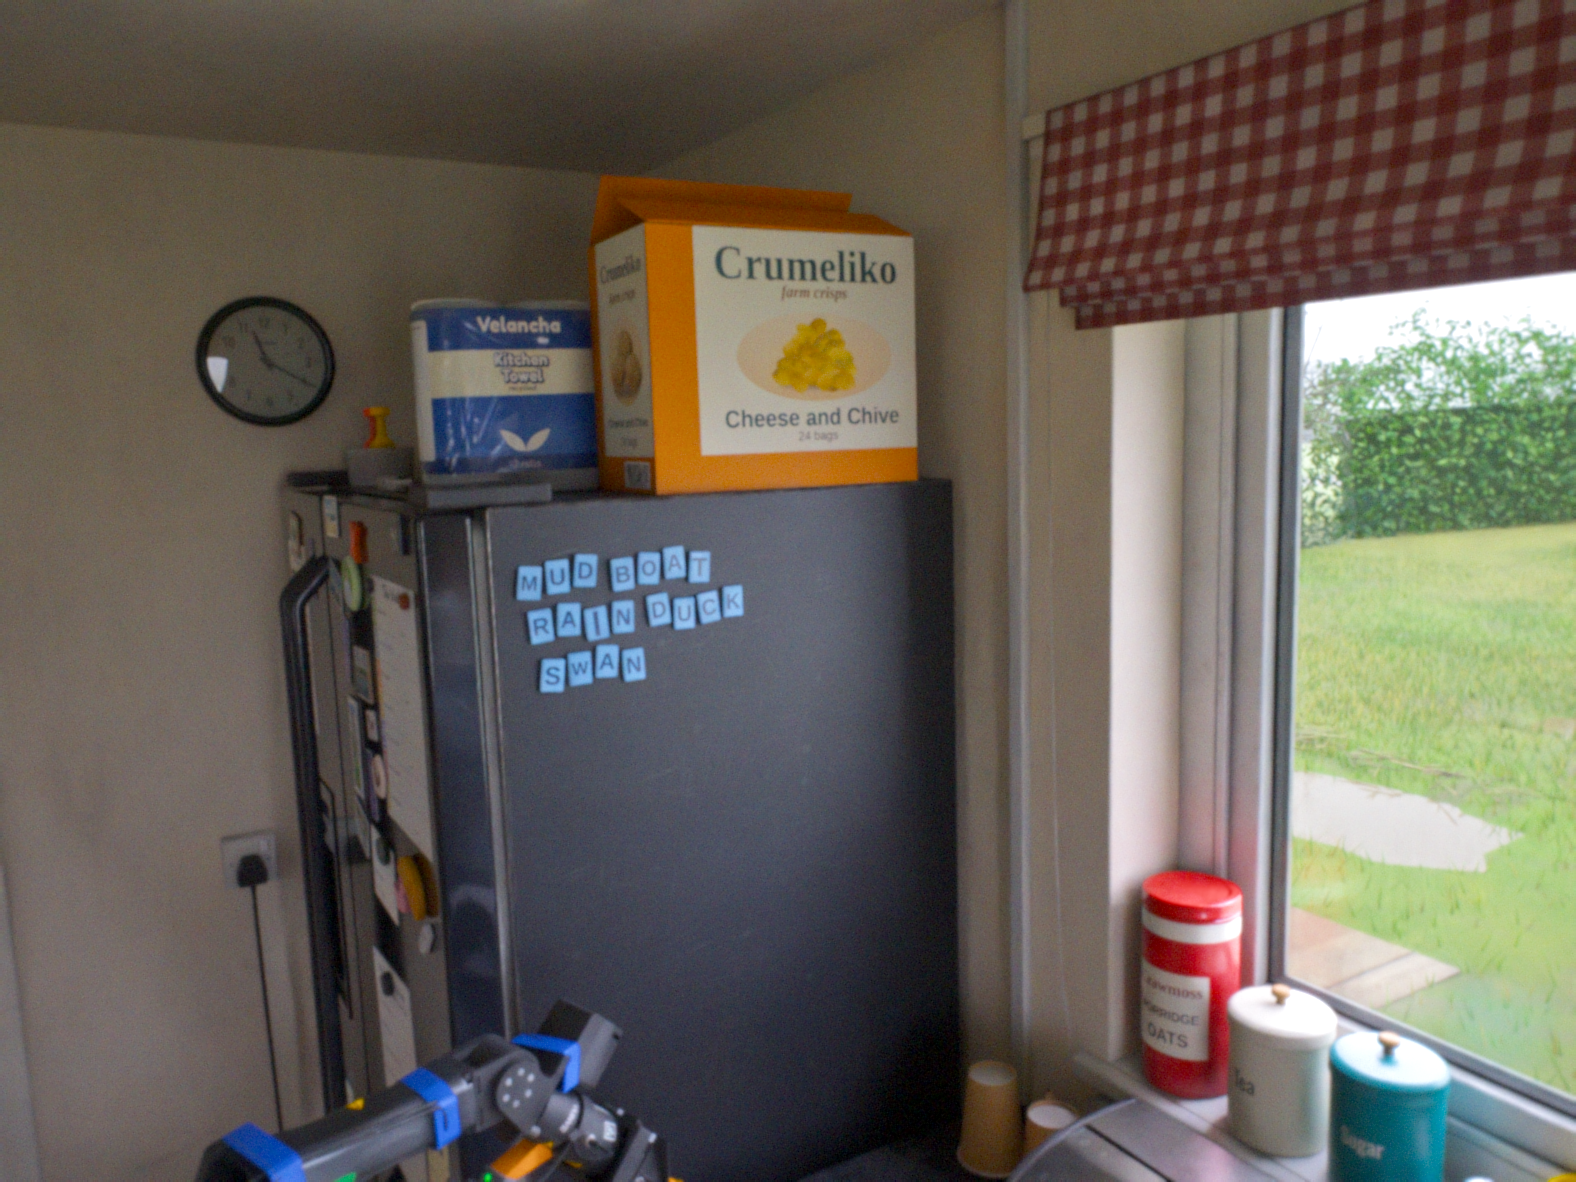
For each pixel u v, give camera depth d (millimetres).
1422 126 970
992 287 1527
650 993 1425
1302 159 1064
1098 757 1445
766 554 1446
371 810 1564
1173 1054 1392
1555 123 882
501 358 1480
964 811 1681
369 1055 1773
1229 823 1447
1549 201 872
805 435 1467
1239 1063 1300
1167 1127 1287
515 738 1308
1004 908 1625
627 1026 1413
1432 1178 1169
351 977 1847
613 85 1757
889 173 1689
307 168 2086
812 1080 1560
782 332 1438
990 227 1520
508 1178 1107
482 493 1262
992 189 1510
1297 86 1069
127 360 1976
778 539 1452
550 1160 1210
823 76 1744
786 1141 1549
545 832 1336
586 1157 1160
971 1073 1551
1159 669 1455
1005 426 1531
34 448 1922
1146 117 1218
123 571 2004
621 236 1409
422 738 1285
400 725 1373
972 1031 1714
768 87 1791
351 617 1569
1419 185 965
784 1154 1549
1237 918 1378
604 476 1538
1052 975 1554
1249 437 1370
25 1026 1997
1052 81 1404
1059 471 1456
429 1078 1050
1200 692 1448
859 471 1509
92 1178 2072
